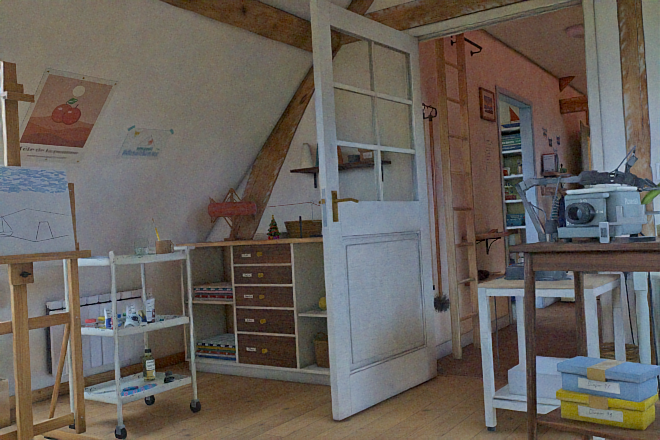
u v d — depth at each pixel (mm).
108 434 3017
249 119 4171
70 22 2841
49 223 2748
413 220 3645
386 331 3375
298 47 3890
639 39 3147
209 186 4374
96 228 3886
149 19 3113
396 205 3508
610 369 1623
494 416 2749
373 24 3421
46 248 2717
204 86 3683
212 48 3524
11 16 2643
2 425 3216
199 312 4441
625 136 3194
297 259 3843
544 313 6023
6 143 2657
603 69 3245
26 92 2930
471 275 4570
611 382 1615
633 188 1730
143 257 3089
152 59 3294
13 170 2654
